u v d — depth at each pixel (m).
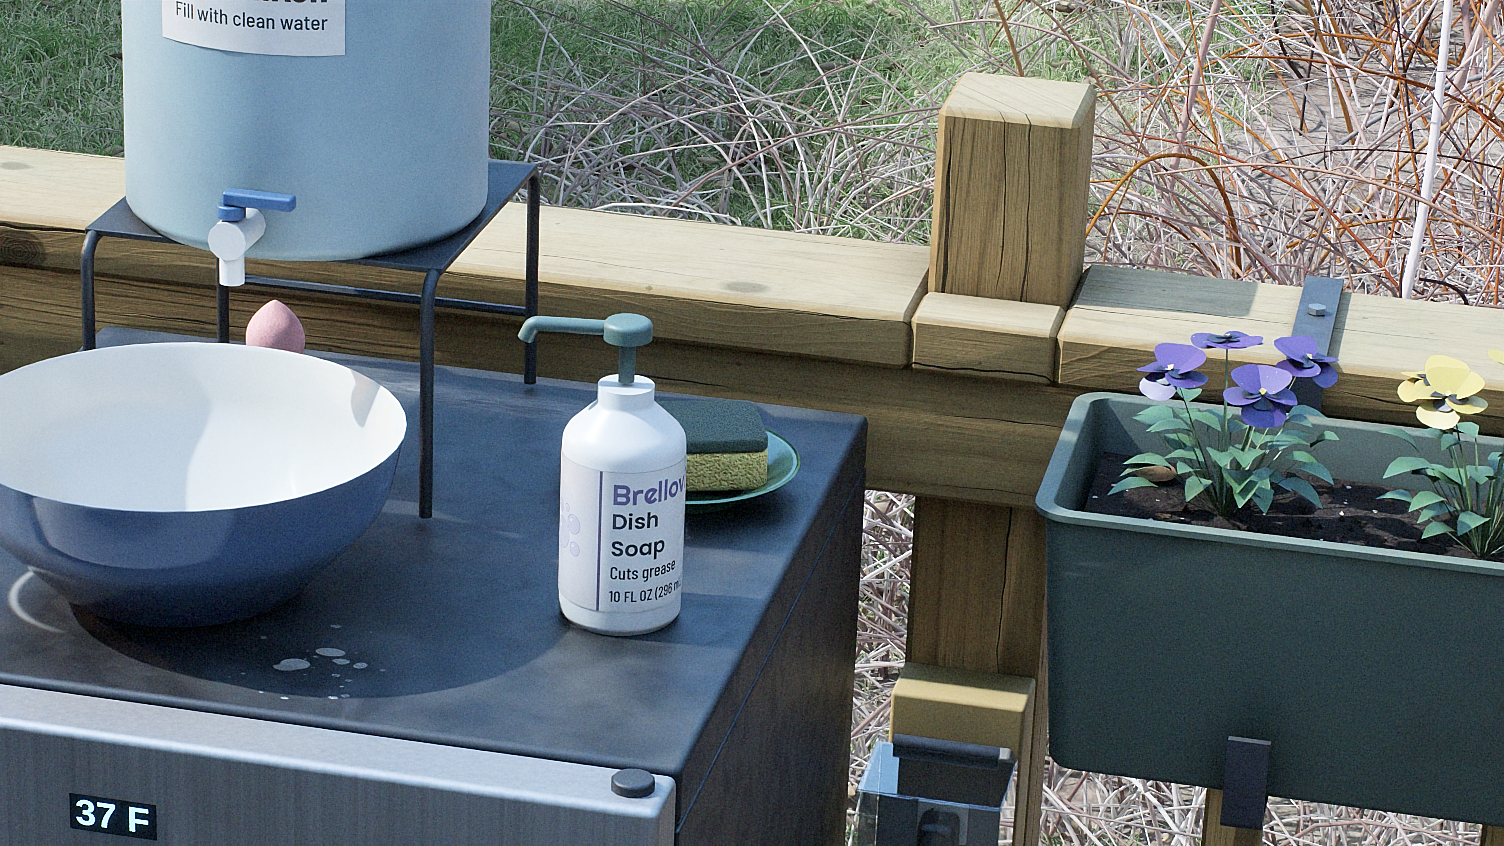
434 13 2.059
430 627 1.998
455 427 2.263
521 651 1.976
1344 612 2.118
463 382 2.333
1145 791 4.203
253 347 2.109
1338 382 2.289
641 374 2.403
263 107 2.044
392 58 2.050
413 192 2.087
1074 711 2.183
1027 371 2.330
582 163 6.714
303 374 2.101
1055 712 2.189
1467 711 2.128
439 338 2.424
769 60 7.333
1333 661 2.133
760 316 2.355
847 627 2.326
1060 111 2.339
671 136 6.613
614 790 1.830
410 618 2.008
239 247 2.040
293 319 2.277
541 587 2.052
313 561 1.952
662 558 1.988
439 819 1.842
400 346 2.432
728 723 1.968
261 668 1.943
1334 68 6.839
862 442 2.299
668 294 2.363
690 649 1.987
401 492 2.167
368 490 1.959
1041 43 7.507
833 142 6.343
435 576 2.060
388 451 2.044
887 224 6.100
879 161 6.712
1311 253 5.979
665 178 6.638
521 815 1.831
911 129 6.902
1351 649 2.127
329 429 2.094
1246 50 7.505
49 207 2.457
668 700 1.929
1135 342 2.311
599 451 1.960
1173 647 2.151
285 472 2.097
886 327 2.339
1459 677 2.120
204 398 2.116
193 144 2.065
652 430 1.967
